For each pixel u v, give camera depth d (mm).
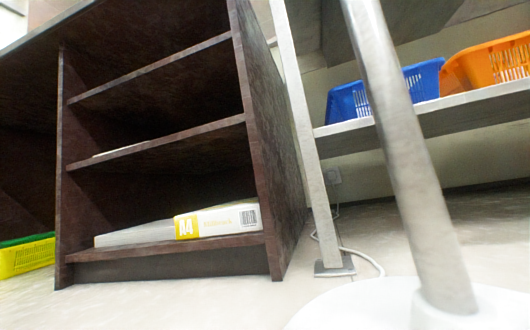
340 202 931
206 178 1111
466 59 364
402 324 147
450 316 109
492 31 837
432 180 121
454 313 110
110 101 582
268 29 3579
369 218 631
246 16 506
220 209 405
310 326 177
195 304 300
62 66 575
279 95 824
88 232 549
